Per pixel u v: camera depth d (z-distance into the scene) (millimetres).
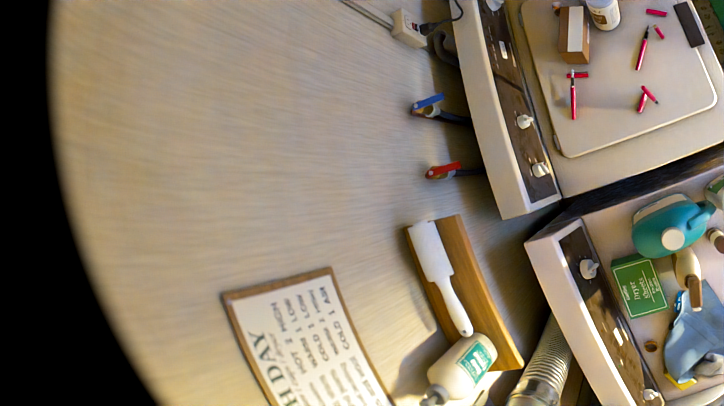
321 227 314
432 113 694
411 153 633
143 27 93
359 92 520
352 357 234
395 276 417
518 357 449
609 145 905
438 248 465
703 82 947
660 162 909
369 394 214
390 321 347
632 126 914
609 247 845
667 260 837
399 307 384
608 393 588
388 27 682
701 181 896
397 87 664
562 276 677
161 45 121
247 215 198
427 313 439
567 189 886
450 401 341
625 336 742
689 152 916
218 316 93
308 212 302
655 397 679
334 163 394
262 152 257
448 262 470
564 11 870
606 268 829
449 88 944
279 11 344
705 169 968
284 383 116
